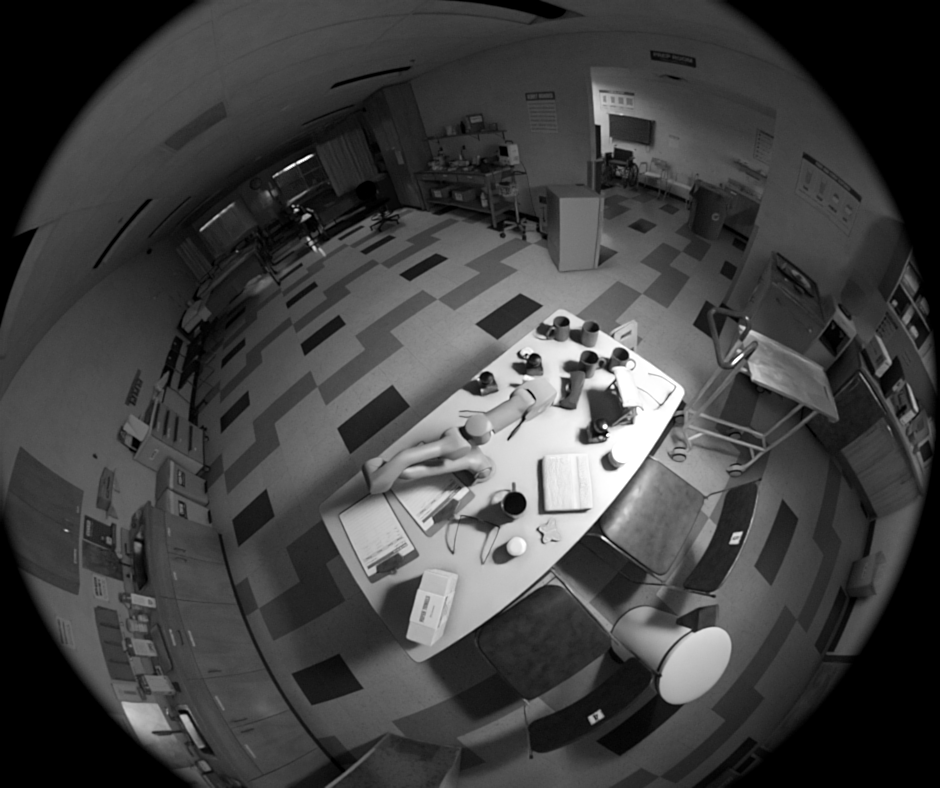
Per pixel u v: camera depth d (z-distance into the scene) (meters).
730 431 1.326
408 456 0.641
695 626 0.495
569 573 1.258
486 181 2.863
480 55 1.533
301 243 5.592
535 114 1.975
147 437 1.434
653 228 2.958
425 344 2.429
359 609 1.331
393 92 2.507
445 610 0.662
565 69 1.230
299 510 1.790
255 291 4.645
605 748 0.460
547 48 1.079
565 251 2.413
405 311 2.766
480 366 2.166
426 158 3.781
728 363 0.715
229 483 2.063
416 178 3.981
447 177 3.298
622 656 0.766
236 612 1.204
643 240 2.796
